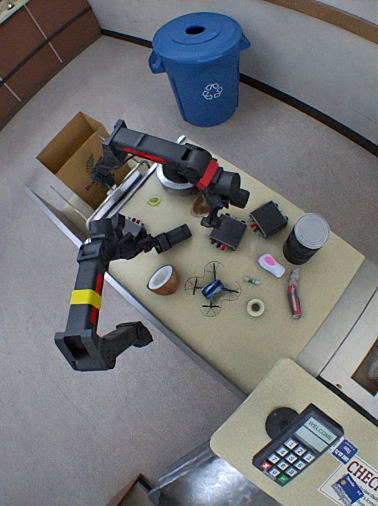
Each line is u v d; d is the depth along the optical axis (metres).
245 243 0.930
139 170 1.519
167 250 0.975
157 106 2.272
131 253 0.788
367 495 0.471
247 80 2.119
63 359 1.827
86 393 1.732
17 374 1.861
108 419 1.657
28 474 1.626
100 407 1.689
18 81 2.421
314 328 0.813
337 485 0.496
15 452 1.691
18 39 2.107
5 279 2.104
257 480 0.542
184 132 2.136
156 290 0.862
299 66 1.636
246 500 1.088
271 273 0.886
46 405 1.756
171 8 1.868
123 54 2.602
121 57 2.592
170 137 2.148
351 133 1.799
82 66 2.685
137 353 1.747
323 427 0.409
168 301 0.927
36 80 2.575
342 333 0.789
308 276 0.860
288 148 1.931
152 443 1.566
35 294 2.007
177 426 1.572
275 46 1.620
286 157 1.914
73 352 0.554
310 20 1.269
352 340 0.776
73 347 0.543
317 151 1.881
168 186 0.929
